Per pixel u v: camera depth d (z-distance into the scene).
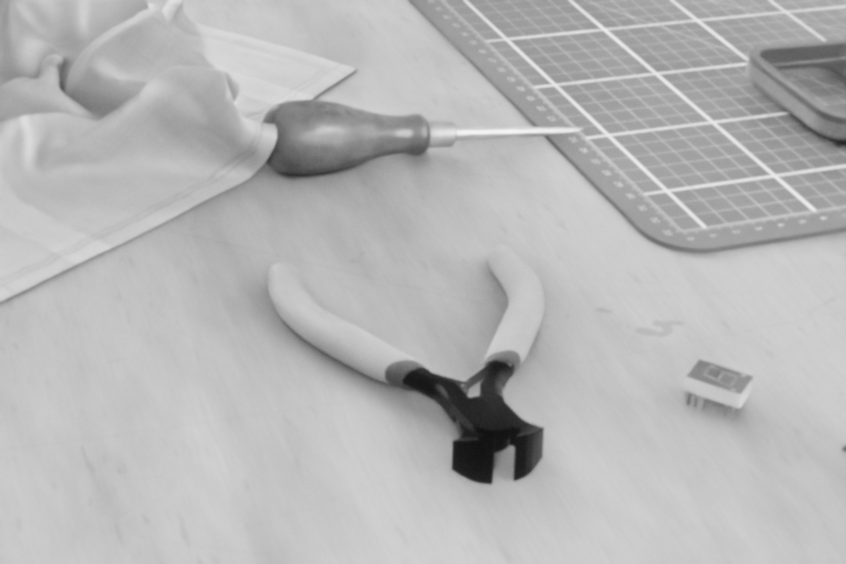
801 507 0.579
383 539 0.553
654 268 0.702
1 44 0.793
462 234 0.715
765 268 0.707
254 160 0.732
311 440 0.594
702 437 0.609
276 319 0.654
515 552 0.552
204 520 0.555
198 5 0.889
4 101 0.771
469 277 0.687
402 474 0.581
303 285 0.675
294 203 0.727
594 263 0.702
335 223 0.716
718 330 0.666
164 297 0.662
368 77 0.831
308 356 0.635
